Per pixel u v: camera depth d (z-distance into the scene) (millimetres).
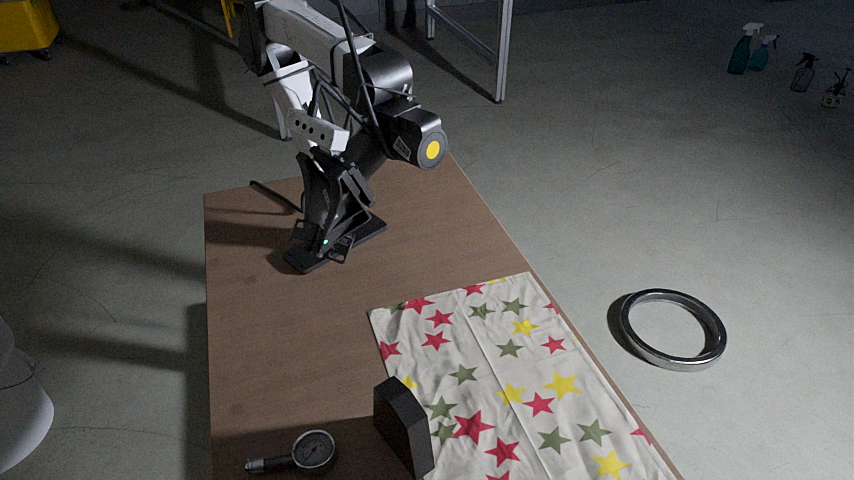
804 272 1837
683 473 1296
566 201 2166
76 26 3867
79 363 1560
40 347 1606
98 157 2454
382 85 684
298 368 806
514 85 3034
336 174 670
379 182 1192
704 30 3719
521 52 3422
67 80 3127
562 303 1732
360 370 802
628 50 3437
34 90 3023
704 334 1629
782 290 1771
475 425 730
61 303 1746
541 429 725
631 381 1500
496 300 911
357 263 986
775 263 1873
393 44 3547
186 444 1363
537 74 3151
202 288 1795
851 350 1579
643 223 2052
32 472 1308
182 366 1549
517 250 1012
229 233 1056
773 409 1429
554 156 2436
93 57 3402
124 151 2494
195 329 1657
